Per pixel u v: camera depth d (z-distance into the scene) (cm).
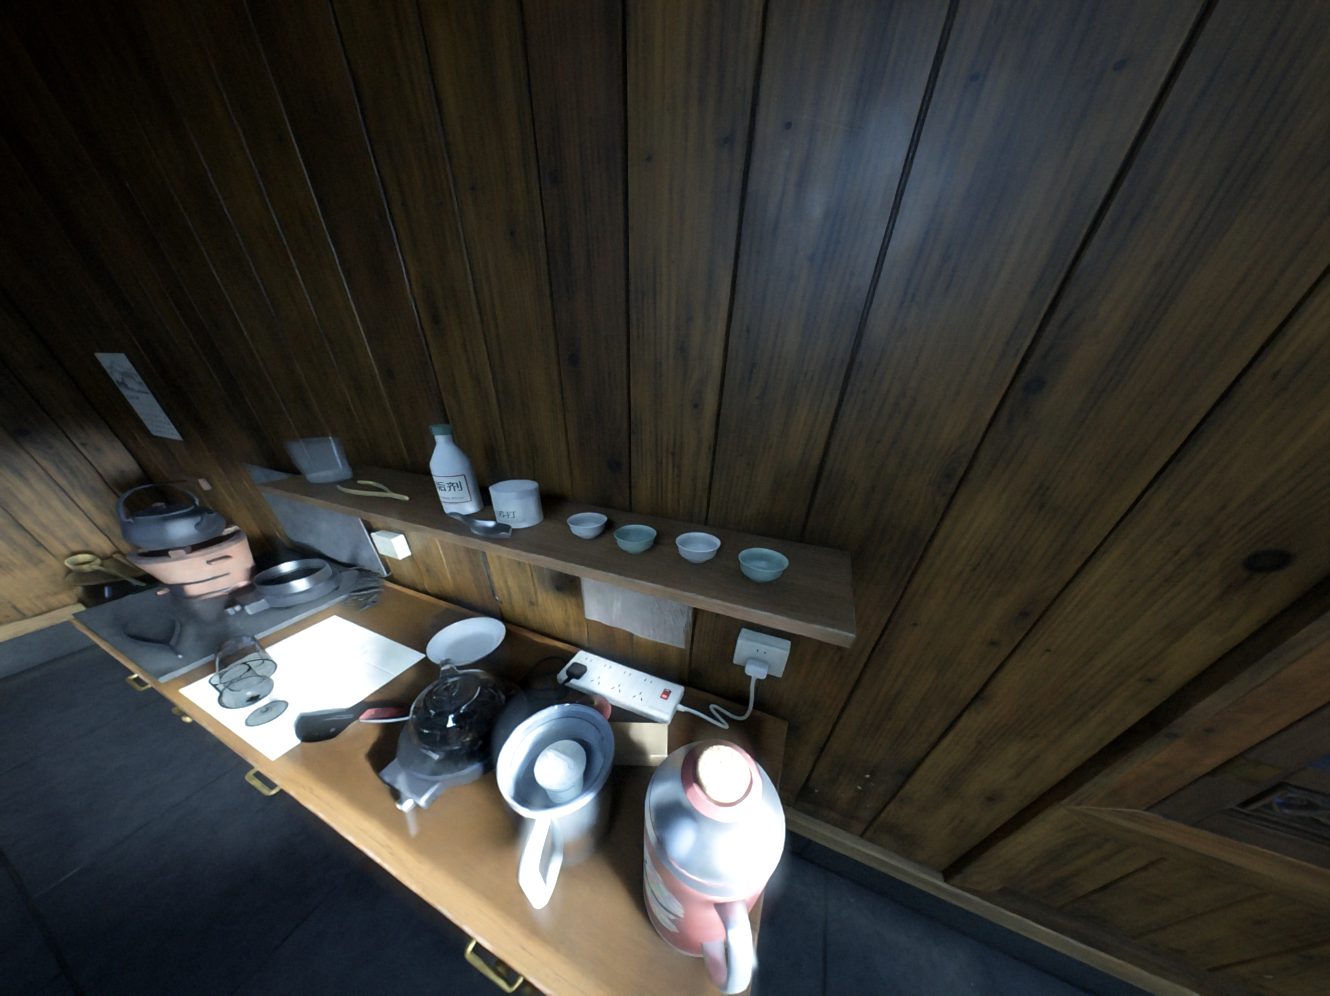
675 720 68.8
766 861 30.0
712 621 69.0
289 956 79.6
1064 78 27.3
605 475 62.3
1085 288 31.7
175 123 62.5
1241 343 29.8
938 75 29.4
